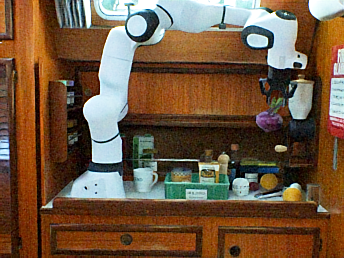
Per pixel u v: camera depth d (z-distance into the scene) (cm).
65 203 153.4
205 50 180.1
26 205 157.6
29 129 154.4
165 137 225.0
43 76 151.9
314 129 168.8
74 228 154.5
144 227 154.5
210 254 157.8
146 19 149.7
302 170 188.6
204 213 154.0
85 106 156.3
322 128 164.1
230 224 156.5
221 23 160.2
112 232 155.4
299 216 154.2
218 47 179.3
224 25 170.4
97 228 154.5
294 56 151.1
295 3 168.0
